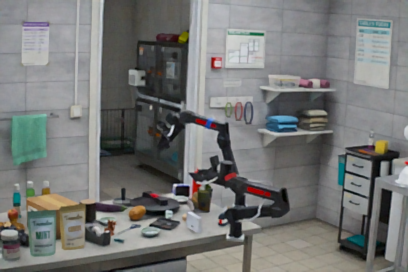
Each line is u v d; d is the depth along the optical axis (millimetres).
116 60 9325
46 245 2598
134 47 9436
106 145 8840
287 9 5528
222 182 2948
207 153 5292
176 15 8297
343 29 5673
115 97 9420
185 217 3195
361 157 5244
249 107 5464
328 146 5952
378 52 5303
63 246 2696
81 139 4623
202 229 3093
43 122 4333
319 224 5963
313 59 5801
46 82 4392
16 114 4302
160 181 7324
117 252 2724
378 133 5383
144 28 9120
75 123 4575
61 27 4385
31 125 4289
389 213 5084
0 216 3084
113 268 2767
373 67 5368
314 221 6053
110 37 9204
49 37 4346
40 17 4281
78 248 2721
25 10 4208
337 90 5800
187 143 5236
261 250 5201
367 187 4924
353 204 5070
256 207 2869
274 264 4896
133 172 7690
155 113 7477
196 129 5189
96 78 4598
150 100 7571
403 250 4602
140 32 9238
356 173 5240
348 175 5106
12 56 4213
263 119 5575
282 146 5755
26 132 4259
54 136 4496
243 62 5333
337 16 5727
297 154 5879
